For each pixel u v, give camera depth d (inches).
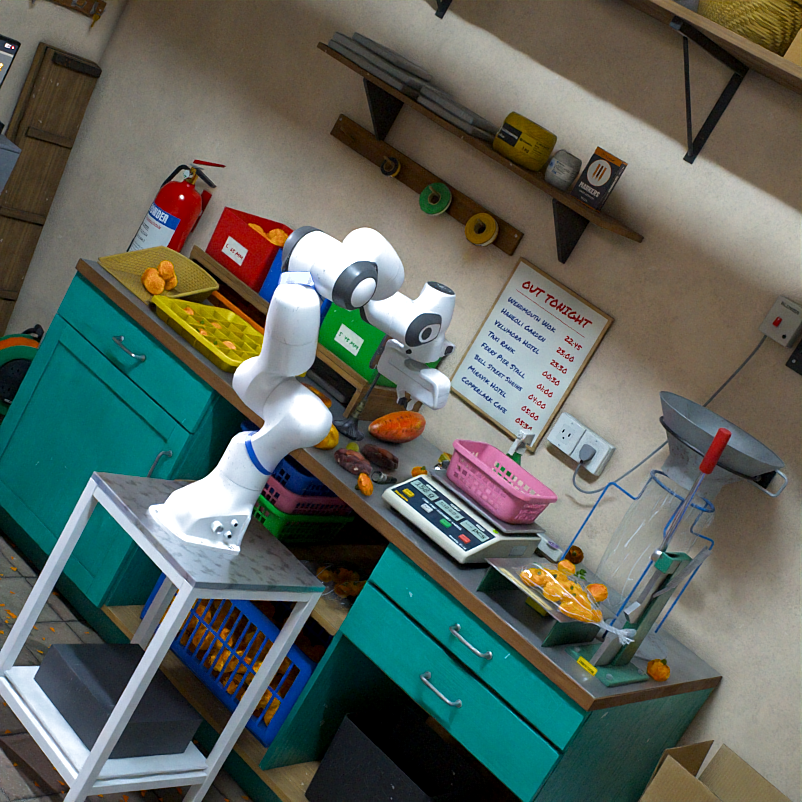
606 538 151.98
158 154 192.53
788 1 131.52
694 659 143.71
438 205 164.39
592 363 154.55
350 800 137.63
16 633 129.55
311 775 145.17
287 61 181.46
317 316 117.68
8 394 190.18
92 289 158.64
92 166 199.31
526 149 152.59
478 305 163.04
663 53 152.88
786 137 144.64
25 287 204.84
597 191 149.21
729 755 133.92
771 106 145.77
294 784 142.03
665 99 152.32
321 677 139.08
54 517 159.39
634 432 151.20
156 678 134.63
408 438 156.34
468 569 133.59
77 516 126.48
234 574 121.74
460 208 164.57
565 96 159.01
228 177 185.34
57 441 160.09
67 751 124.54
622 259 153.59
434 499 137.12
